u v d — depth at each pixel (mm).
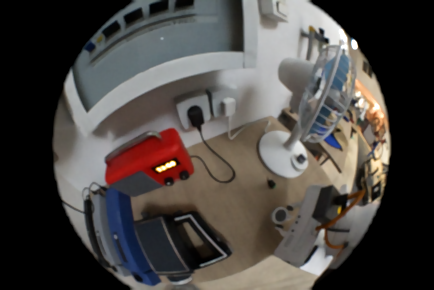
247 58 131
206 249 179
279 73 191
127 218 178
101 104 70
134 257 84
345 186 80
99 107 69
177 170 244
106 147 198
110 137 192
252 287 286
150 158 184
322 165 1175
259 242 183
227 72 247
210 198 273
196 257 141
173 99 239
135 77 83
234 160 346
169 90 216
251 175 310
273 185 271
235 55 121
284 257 94
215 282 394
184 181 306
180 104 216
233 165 335
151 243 132
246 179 303
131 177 176
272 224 211
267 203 252
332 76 53
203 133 380
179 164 230
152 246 128
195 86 241
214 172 323
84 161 142
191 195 278
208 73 229
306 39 182
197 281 99
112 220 131
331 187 67
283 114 552
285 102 472
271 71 294
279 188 275
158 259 106
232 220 231
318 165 302
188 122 263
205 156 360
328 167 1131
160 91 206
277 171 294
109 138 192
